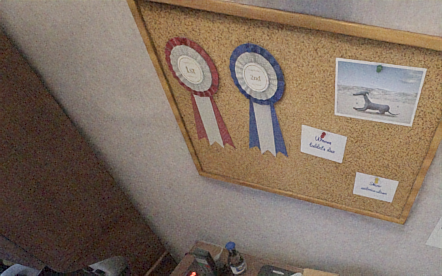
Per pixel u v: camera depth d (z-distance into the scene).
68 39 0.541
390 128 0.497
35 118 0.611
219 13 0.426
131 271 1.002
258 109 0.537
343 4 0.385
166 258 1.134
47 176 0.660
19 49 0.590
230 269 0.931
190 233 1.040
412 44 0.386
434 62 0.401
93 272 1.039
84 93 0.638
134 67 0.550
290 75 0.471
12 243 0.626
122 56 0.538
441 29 0.378
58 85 0.640
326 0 0.386
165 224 1.037
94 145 0.779
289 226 0.834
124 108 0.642
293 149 0.592
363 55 0.418
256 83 0.488
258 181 0.700
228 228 0.938
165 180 0.819
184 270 0.912
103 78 0.591
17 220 0.624
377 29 0.384
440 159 0.530
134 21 0.480
